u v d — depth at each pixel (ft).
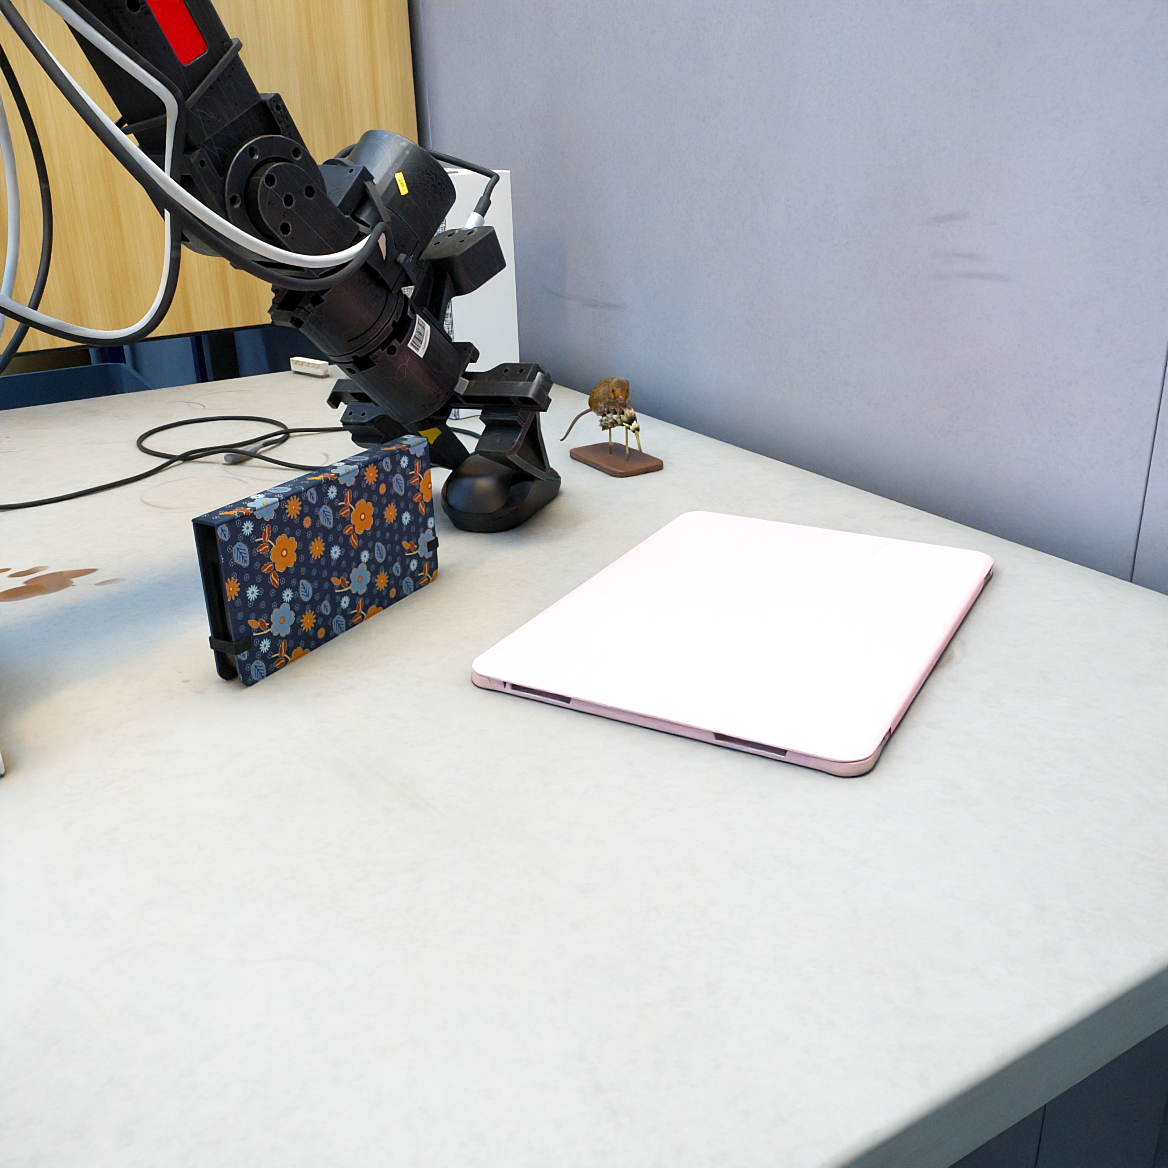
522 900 1.292
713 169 2.896
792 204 2.684
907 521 2.408
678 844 1.381
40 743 1.649
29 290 3.698
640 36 3.028
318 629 1.913
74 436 3.252
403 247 2.083
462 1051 1.087
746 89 2.730
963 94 2.219
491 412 2.256
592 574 2.185
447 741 1.622
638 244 3.243
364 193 2.025
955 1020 1.106
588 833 1.407
